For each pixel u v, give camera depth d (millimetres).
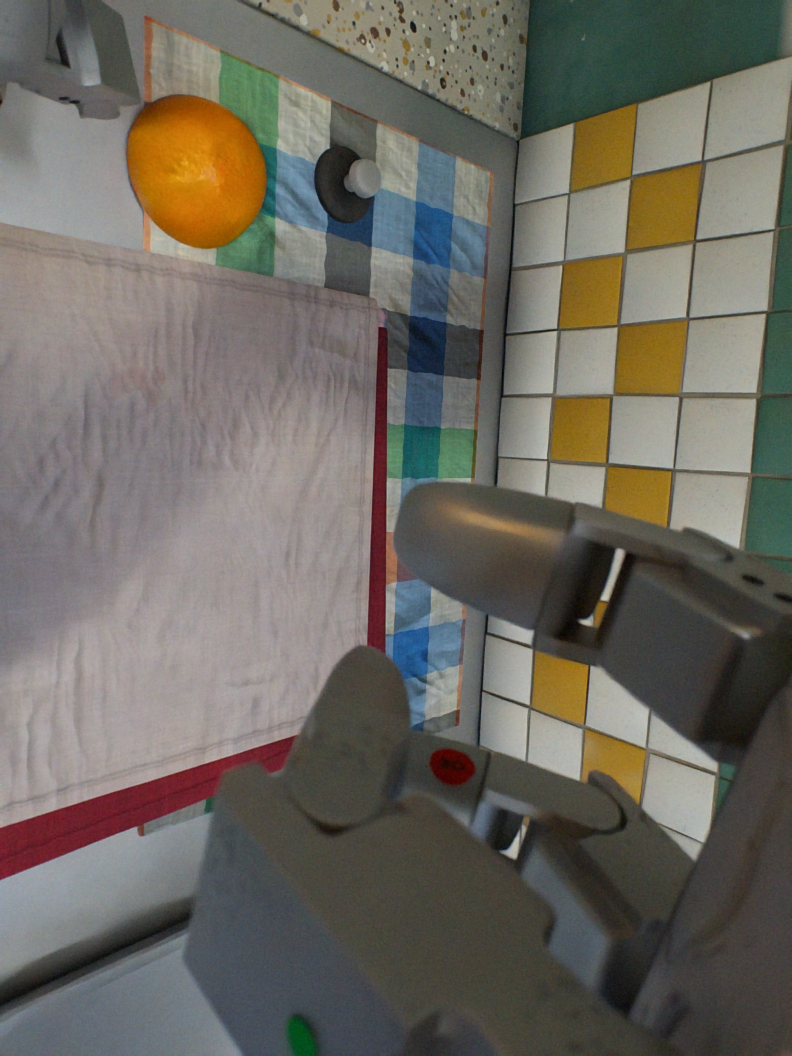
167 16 379
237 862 82
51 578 370
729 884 78
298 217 446
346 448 490
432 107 512
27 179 344
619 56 521
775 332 448
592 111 538
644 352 510
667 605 116
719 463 476
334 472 485
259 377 437
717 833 95
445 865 83
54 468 364
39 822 381
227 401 425
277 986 78
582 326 543
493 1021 66
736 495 470
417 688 572
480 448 591
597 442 537
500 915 78
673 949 95
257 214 408
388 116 486
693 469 489
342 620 506
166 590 413
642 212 505
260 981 80
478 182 551
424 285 526
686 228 484
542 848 138
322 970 72
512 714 605
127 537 394
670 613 115
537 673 586
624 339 519
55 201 353
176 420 405
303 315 454
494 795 145
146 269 384
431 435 549
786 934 61
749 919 70
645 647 119
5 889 376
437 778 150
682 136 483
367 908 75
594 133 529
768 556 459
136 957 401
